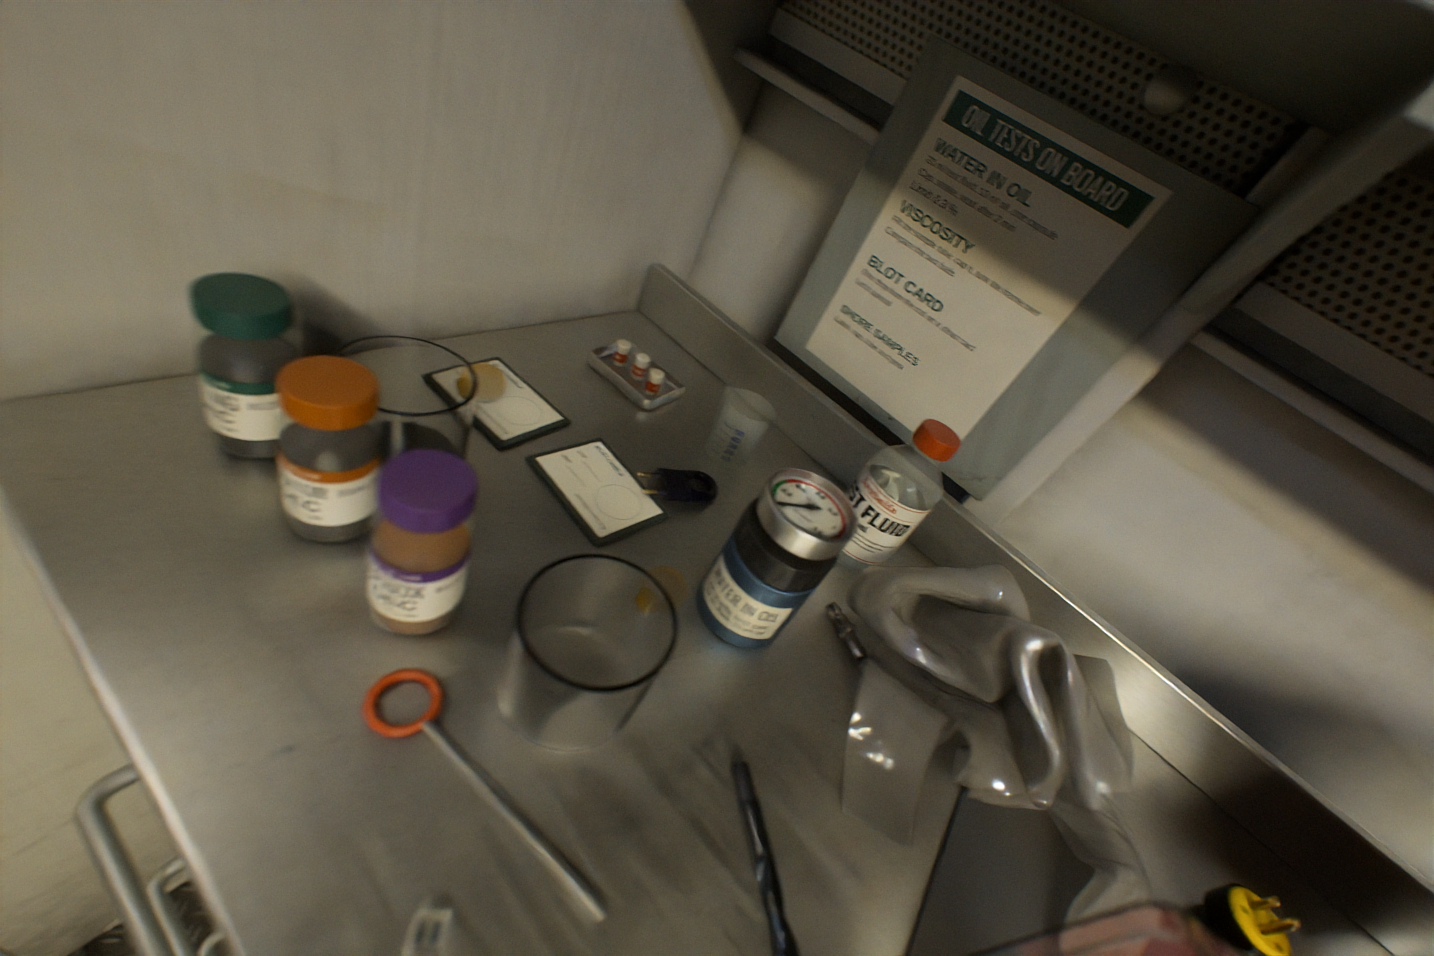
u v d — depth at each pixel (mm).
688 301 633
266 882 229
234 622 288
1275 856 460
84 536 289
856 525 353
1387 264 379
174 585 289
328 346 458
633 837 291
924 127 472
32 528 282
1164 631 552
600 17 441
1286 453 461
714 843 303
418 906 240
